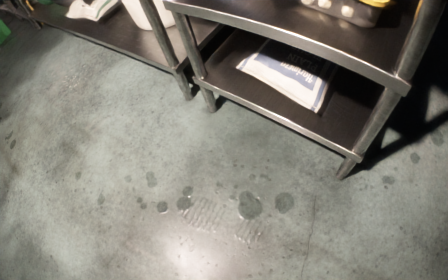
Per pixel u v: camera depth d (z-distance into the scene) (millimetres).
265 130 904
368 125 490
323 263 652
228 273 696
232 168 860
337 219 707
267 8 471
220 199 816
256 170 840
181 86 947
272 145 871
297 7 459
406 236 616
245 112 954
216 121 959
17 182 1017
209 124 959
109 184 916
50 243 833
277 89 678
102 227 836
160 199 853
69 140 1063
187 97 1010
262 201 787
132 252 776
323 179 779
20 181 1015
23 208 937
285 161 835
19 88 1405
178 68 863
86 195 911
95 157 988
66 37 1547
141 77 1152
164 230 797
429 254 557
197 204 822
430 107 799
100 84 1194
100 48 1354
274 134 889
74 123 1107
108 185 915
